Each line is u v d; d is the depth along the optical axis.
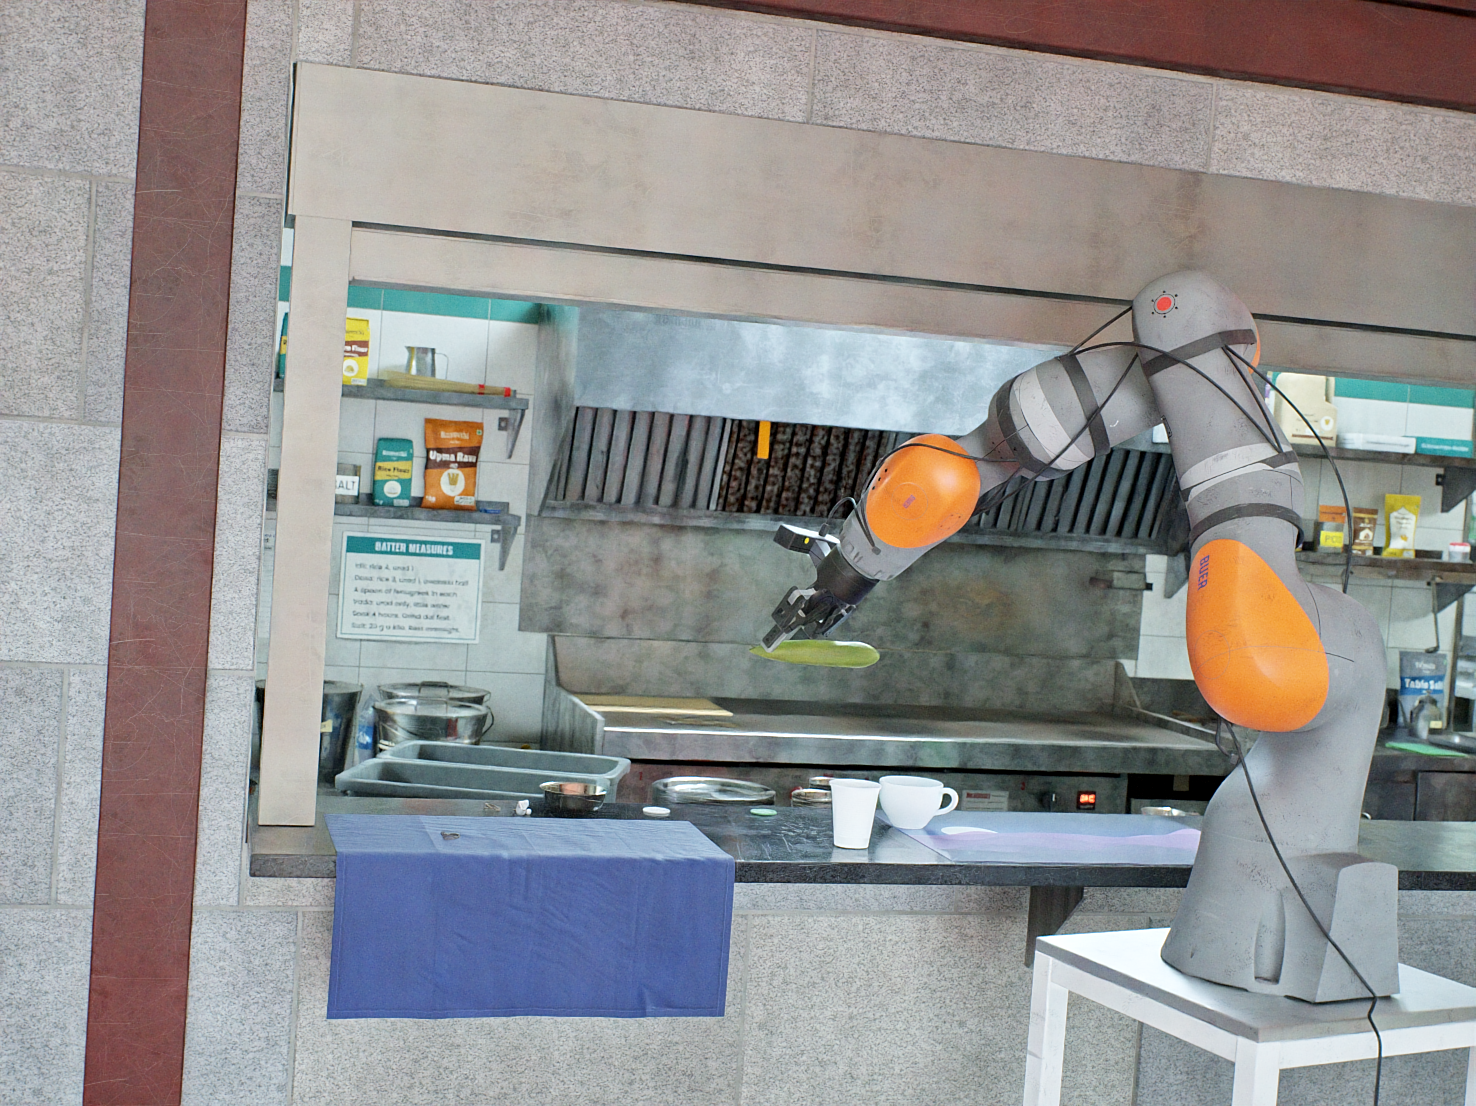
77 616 2.372
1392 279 2.804
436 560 5.354
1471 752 5.602
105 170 2.350
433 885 2.301
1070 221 2.663
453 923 2.310
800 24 2.578
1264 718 2.085
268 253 2.407
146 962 2.389
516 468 5.417
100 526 2.373
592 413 5.203
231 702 2.428
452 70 2.454
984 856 2.550
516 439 5.288
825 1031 2.668
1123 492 5.669
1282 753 2.157
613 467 5.271
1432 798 5.441
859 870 2.453
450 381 5.162
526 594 5.427
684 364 4.867
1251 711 2.079
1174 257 2.708
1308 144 2.787
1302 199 2.757
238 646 2.426
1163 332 2.214
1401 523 6.049
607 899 2.361
